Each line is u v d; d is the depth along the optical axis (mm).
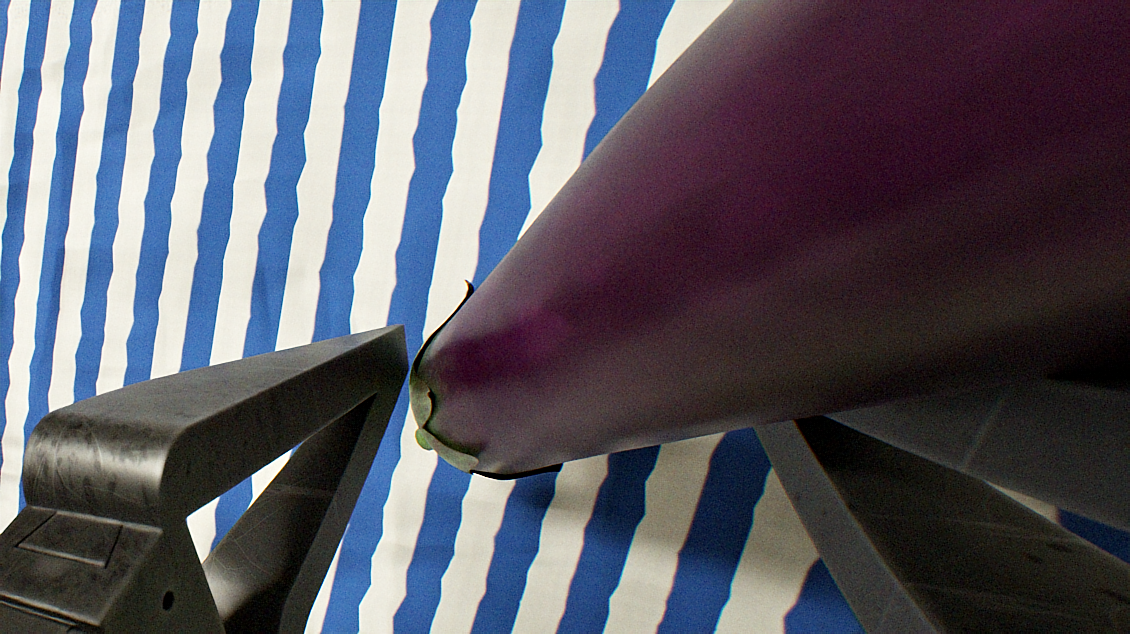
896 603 59
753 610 136
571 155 147
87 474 67
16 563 65
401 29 164
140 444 64
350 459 100
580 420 76
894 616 60
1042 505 117
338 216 179
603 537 151
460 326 96
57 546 65
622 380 66
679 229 52
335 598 190
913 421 55
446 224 164
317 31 176
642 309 58
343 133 176
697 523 140
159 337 214
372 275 176
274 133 187
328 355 93
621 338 62
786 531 132
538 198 152
